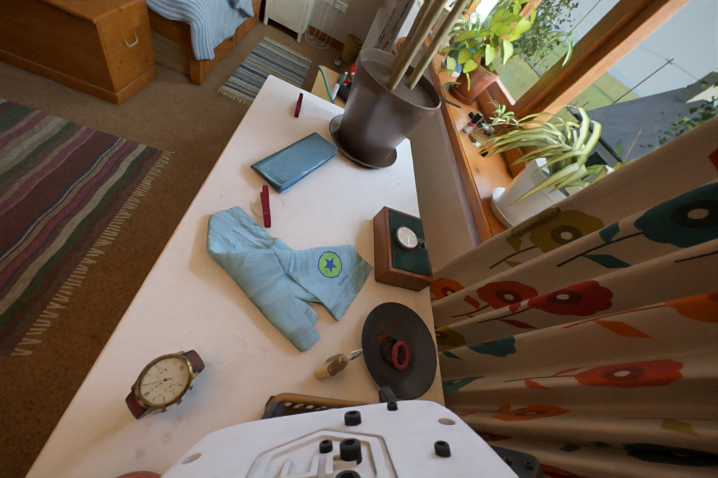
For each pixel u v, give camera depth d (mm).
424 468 61
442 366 467
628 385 242
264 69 2443
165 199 1367
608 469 228
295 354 350
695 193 233
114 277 1092
